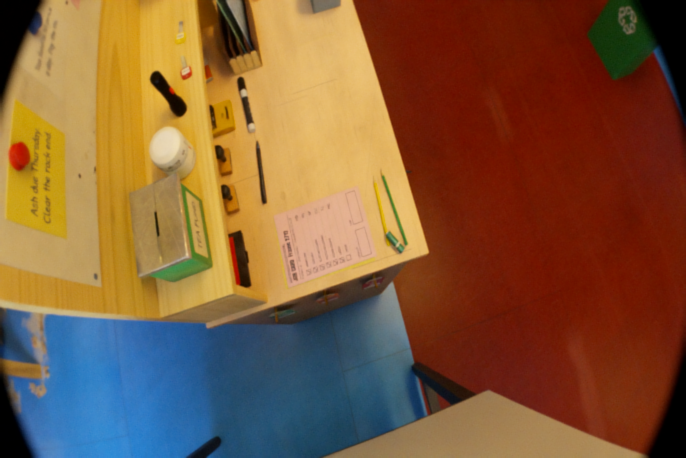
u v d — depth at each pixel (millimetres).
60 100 355
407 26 1938
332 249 705
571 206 1661
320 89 789
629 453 290
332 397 1539
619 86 1795
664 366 1452
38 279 282
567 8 1927
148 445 1529
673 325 1490
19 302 252
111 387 1596
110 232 418
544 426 455
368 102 775
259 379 1573
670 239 1587
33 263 278
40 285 283
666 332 1488
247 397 1558
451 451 514
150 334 1643
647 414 1411
